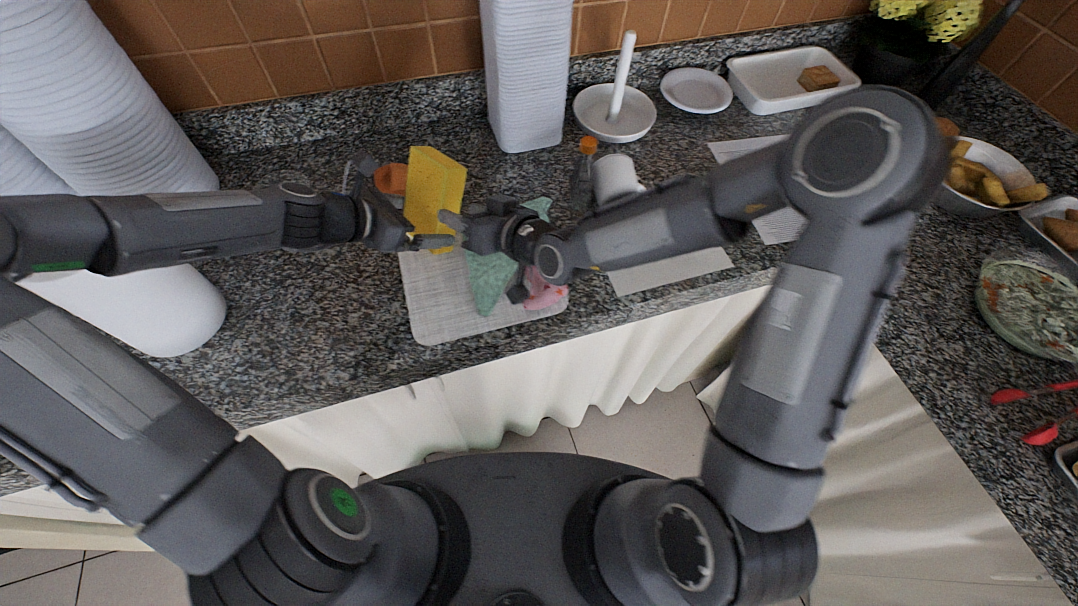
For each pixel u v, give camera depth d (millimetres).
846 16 1130
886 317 794
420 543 460
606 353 1017
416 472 580
